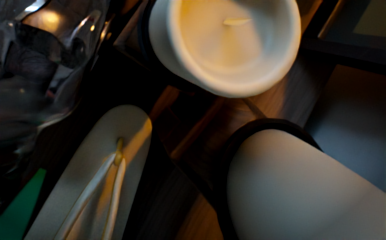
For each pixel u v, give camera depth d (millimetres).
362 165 306
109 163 241
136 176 274
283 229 119
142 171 288
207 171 187
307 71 357
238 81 116
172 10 110
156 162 292
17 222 75
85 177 263
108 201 264
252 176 144
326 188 118
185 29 122
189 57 109
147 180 287
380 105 328
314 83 357
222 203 162
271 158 144
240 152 163
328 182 121
